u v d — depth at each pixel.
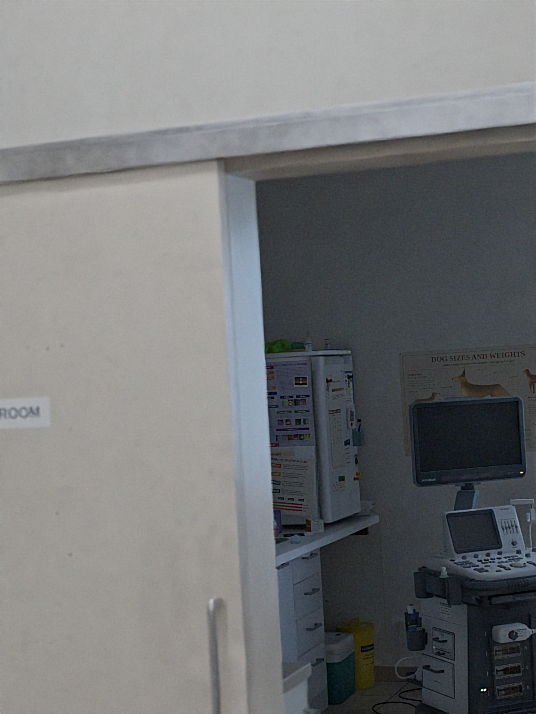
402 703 6.709
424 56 2.649
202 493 2.756
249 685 2.742
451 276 7.062
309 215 7.320
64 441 2.861
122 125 2.870
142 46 2.853
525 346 6.934
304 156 2.730
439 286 7.084
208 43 2.802
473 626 5.663
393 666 7.174
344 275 7.257
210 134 2.726
